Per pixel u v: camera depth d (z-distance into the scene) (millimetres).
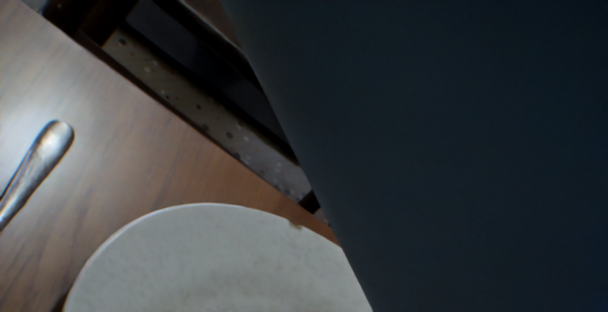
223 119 1962
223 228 670
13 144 642
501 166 116
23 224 620
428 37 102
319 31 108
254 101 2009
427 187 123
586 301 137
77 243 634
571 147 112
